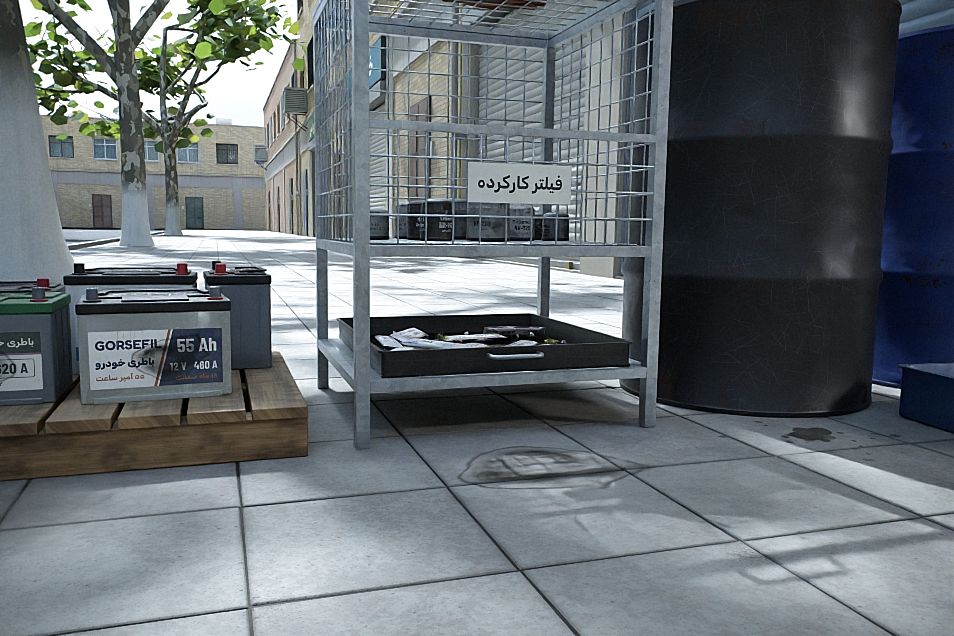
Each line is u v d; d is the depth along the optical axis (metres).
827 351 1.643
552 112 1.979
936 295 1.898
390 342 1.695
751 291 1.628
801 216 1.599
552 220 1.774
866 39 1.587
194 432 1.258
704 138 1.635
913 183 1.918
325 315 1.856
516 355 1.428
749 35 1.579
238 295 1.599
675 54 1.678
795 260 1.609
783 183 1.593
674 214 1.703
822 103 1.575
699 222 1.663
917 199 1.913
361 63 1.294
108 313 1.287
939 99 1.864
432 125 1.343
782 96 1.574
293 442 1.310
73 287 1.522
